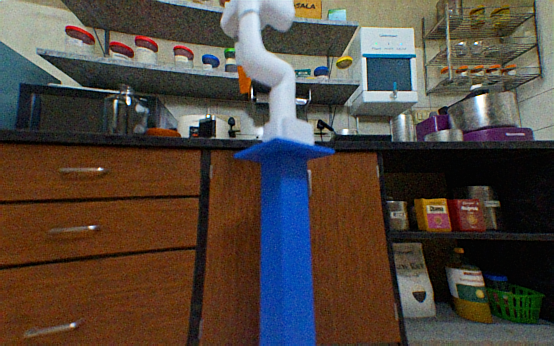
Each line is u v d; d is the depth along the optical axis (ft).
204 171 3.083
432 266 5.249
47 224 2.755
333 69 5.713
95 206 2.832
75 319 2.657
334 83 4.659
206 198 3.031
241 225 3.004
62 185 2.829
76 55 4.065
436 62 6.110
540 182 4.016
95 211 2.824
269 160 2.231
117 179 2.905
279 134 2.101
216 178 3.057
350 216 3.228
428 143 3.481
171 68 4.243
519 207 4.269
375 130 5.572
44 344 2.605
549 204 3.928
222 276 2.883
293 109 2.341
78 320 2.659
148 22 4.840
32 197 2.779
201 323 2.769
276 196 2.098
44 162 2.846
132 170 2.941
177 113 4.983
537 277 4.114
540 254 4.056
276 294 1.981
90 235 2.782
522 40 6.042
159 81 4.545
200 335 2.752
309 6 4.939
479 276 3.879
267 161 2.256
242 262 2.937
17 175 2.797
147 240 2.840
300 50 5.499
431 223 3.740
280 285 1.952
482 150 3.678
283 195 2.051
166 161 3.009
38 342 2.602
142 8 4.561
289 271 1.980
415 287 3.879
